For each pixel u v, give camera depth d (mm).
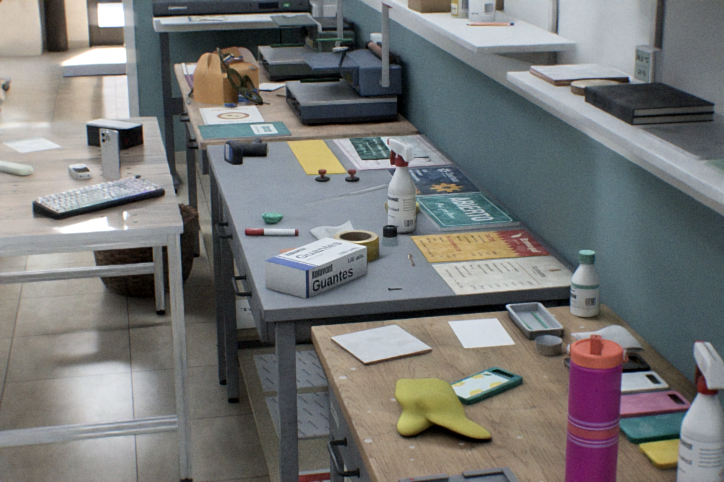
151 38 7448
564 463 2054
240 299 4855
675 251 2404
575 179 2911
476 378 2355
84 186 3994
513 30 2989
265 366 4214
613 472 1926
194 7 6938
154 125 4860
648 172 2504
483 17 3114
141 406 4360
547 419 2211
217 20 6761
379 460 2069
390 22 4747
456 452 2094
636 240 2585
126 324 5110
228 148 3908
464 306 2779
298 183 3691
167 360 4748
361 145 4124
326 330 2625
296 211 3408
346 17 5636
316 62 4524
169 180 4057
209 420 4249
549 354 2487
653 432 2134
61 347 4880
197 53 7525
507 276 2876
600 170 2755
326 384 4070
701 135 1966
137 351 4835
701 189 1730
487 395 2298
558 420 2207
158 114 7584
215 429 4183
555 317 2687
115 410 4331
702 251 2291
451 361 2463
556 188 3044
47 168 4222
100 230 3534
